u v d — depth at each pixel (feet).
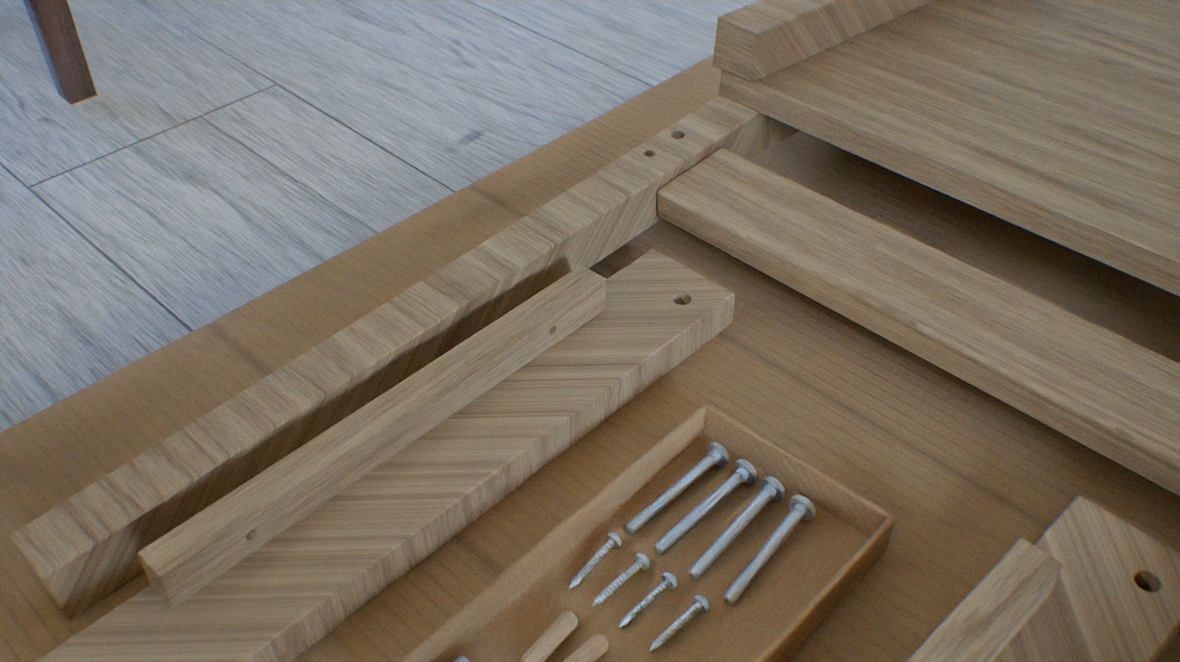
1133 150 2.058
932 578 1.602
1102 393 1.684
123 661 1.437
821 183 2.362
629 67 2.798
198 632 1.468
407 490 1.645
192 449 1.654
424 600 1.587
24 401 1.927
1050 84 2.266
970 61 2.341
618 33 2.938
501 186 2.376
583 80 2.751
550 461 1.775
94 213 2.349
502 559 1.638
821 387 1.901
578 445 1.805
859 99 2.185
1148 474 1.632
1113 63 2.355
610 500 1.663
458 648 1.514
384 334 1.821
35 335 2.057
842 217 2.027
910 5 2.521
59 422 1.863
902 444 1.800
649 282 2.006
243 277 2.178
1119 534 1.568
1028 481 1.738
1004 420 1.837
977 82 2.262
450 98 2.694
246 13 3.057
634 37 2.920
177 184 2.427
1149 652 1.427
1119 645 1.435
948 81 2.262
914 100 2.190
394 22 3.005
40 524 1.564
